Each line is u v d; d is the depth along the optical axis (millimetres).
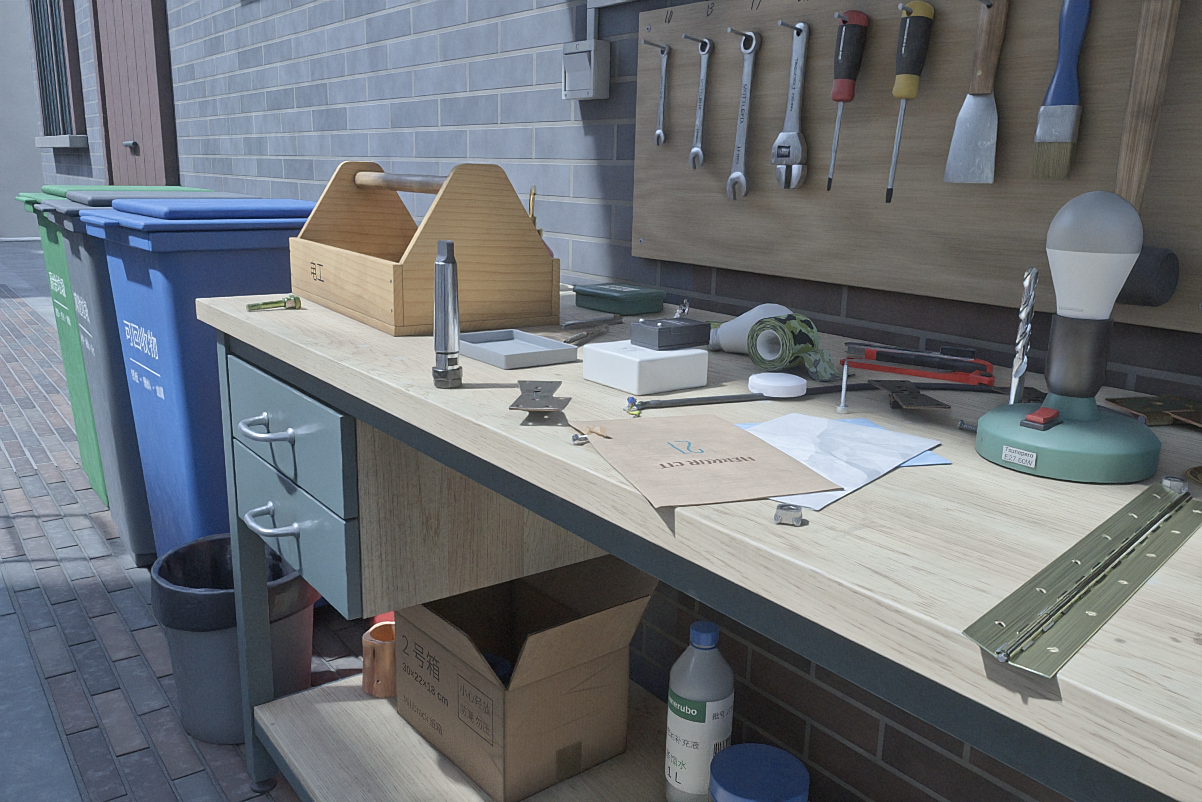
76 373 2786
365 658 1569
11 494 2940
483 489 1205
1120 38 910
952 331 1108
